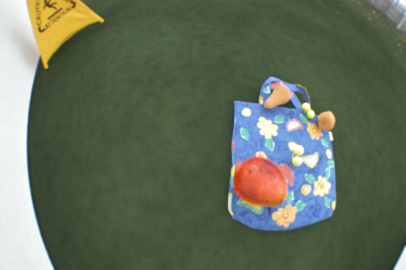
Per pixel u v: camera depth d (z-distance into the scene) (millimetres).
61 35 645
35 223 349
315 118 516
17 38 441
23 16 463
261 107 522
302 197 407
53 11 492
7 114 373
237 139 483
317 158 457
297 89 566
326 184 427
